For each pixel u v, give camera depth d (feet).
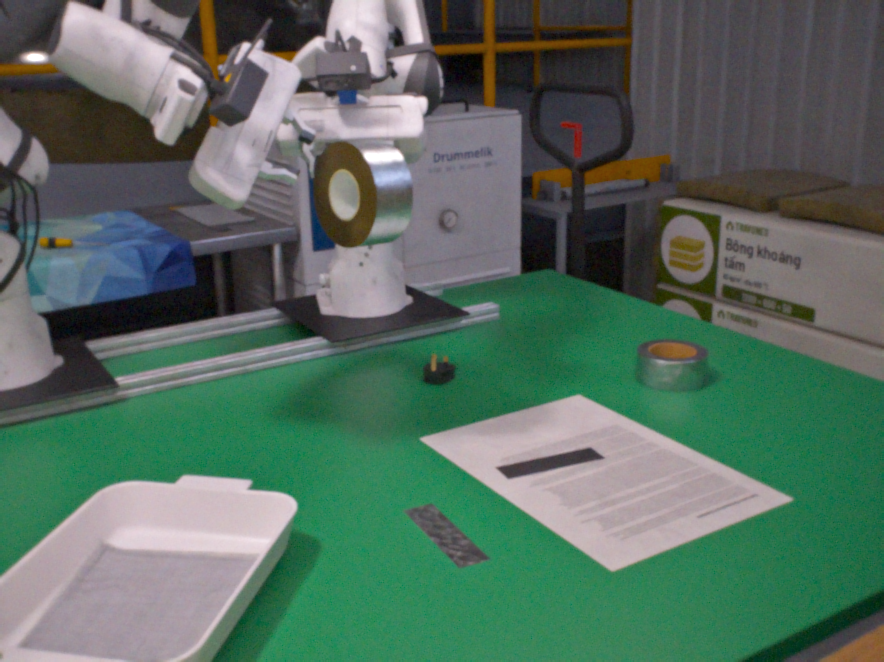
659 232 11.195
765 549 3.621
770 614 3.234
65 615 3.251
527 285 7.146
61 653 2.783
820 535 3.708
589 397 5.067
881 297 8.957
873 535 3.700
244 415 4.931
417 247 9.984
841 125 11.210
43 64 9.728
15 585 3.201
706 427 4.678
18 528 3.881
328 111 4.301
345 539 3.750
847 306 9.273
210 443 4.616
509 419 4.814
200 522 3.744
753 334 10.266
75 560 3.498
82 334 10.493
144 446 4.599
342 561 3.600
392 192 3.915
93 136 15.356
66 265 8.083
